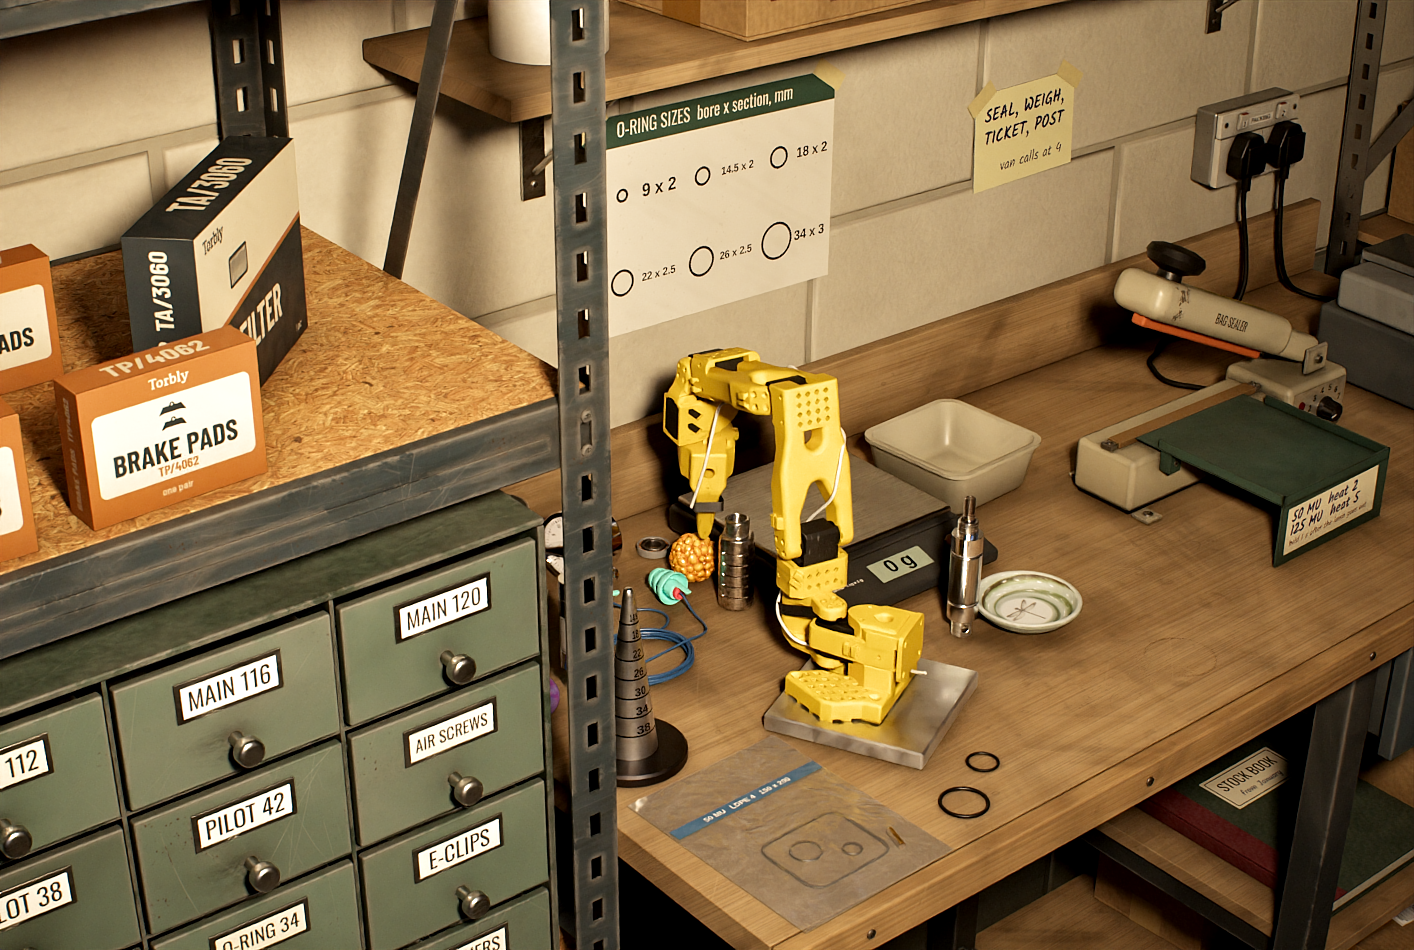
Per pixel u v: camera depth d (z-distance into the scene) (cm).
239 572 124.5
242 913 134.5
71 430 118.3
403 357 141.8
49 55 154.0
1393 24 261.6
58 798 122.4
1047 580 190.6
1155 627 187.3
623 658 164.3
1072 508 207.0
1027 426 223.1
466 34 171.4
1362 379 230.8
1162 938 265.9
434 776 140.8
